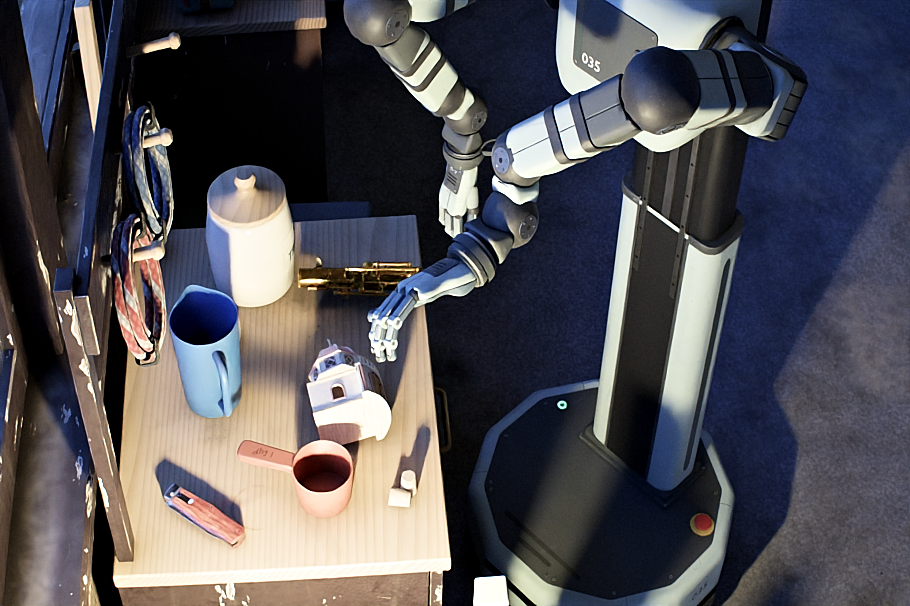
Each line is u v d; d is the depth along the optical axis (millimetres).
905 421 3148
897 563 2897
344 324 2192
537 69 3943
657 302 2432
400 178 3644
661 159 2262
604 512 2682
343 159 3688
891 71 3990
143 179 1762
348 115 3802
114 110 1814
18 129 1761
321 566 1909
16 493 1848
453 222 2256
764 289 3412
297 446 2040
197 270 2262
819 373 3240
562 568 2600
